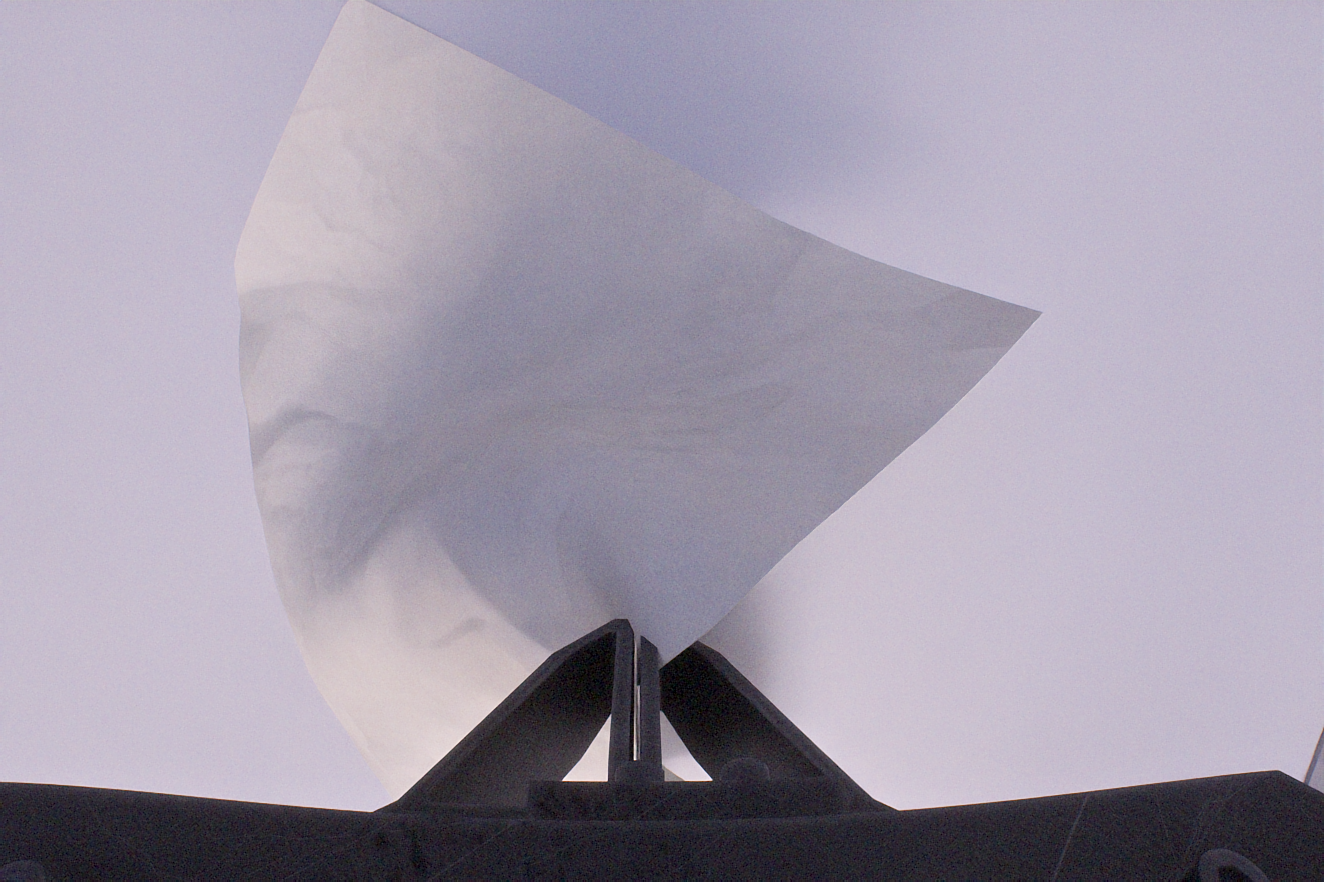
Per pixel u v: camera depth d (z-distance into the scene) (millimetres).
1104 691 242
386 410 204
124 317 226
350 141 208
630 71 200
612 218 207
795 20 194
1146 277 206
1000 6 189
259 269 215
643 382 165
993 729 247
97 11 201
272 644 254
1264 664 236
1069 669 240
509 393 185
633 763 55
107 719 270
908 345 159
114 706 268
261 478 208
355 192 211
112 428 237
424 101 204
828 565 235
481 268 212
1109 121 195
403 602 158
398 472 177
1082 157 198
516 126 205
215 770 272
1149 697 242
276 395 208
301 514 196
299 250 213
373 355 211
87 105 208
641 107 203
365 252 213
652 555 114
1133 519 225
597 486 128
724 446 133
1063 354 214
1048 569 231
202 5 199
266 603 250
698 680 106
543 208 209
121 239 219
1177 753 247
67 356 231
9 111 210
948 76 195
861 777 255
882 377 150
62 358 231
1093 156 198
